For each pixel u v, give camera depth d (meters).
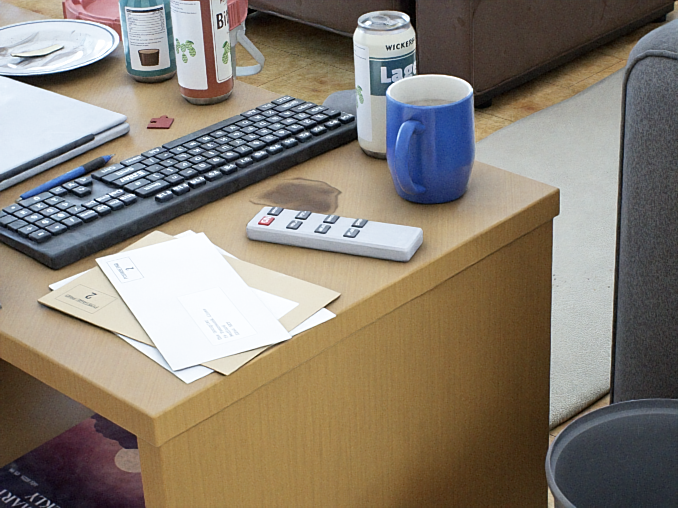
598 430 1.599
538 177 2.689
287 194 1.649
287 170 1.703
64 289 1.480
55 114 1.817
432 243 1.539
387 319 1.492
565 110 2.928
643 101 1.613
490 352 1.638
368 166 1.703
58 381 1.385
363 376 1.492
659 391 1.738
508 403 1.693
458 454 1.652
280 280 1.479
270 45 3.328
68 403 1.939
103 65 2.008
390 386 1.528
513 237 1.598
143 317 1.424
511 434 1.717
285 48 3.309
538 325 1.690
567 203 2.597
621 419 1.605
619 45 3.233
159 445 1.310
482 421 1.666
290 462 1.450
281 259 1.524
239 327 1.404
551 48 2.998
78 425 1.866
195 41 1.833
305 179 1.680
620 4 3.119
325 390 1.456
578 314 2.278
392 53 1.653
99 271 1.508
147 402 1.313
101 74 1.980
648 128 1.620
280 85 3.127
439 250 1.525
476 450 1.675
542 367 1.722
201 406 1.332
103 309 1.446
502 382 1.672
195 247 1.536
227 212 1.620
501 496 1.740
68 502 1.740
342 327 1.440
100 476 1.779
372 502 1.564
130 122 1.840
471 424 1.653
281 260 1.522
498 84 2.918
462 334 1.591
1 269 1.533
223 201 1.643
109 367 1.364
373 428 1.528
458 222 1.576
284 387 1.411
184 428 1.325
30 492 1.757
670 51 1.590
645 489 1.645
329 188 1.659
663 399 1.604
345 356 1.462
